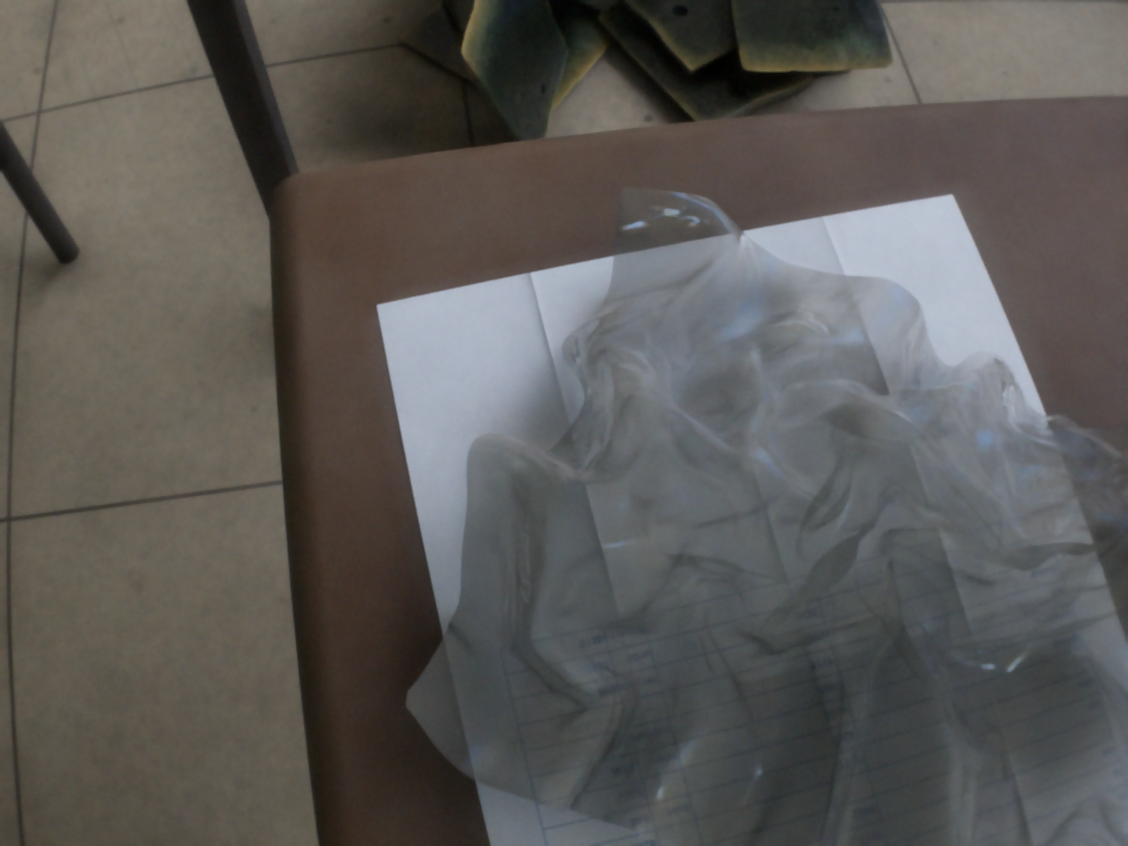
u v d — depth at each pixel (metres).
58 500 0.821
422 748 0.325
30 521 0.814
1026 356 0.376
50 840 0.721
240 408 0.852
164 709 0.762
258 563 0.805
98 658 0.775
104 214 0.920
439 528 0.351
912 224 0.395
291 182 0.402
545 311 0.380
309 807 0.739
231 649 0.781
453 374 0.370
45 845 0.720
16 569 0.799
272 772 0.748
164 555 0.806
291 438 0.364
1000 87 0.984
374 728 0.327
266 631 0.786
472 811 0.318
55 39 1.001
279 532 0.815
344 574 0.345
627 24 0.978
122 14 1.011
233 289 0.891
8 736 0.749
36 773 0.740
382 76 0.975
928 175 0.404
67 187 0.932
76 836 0.724
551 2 1.002
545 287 0.383
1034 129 0.415
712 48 0.941
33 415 0.848
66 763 0.744
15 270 0.899
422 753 0.324
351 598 0.342
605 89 0.971
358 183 0.399
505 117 0.868
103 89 0.974
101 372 0.863
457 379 0.370
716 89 0.950
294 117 0.958
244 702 0.766
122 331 0.877
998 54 1.000
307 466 0.359
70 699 0.762
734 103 0.944
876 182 0.402
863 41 0.922
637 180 0.401
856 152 0.407
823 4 0.934
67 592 0.793
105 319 0.881
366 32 0.996
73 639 0.780
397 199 0.397
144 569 0.802
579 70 0.970
